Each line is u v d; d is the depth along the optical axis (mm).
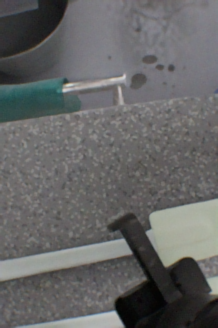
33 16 1478
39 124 542
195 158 535
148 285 364
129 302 355
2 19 1480
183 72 1457
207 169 534
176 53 1462
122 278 528
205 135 536
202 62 1458
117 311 365
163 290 353
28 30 1475
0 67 1324
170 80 1456
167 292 353
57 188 536
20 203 536
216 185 532
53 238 533
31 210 535
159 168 535
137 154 537
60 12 1476
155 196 533
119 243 522
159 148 537
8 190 538
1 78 1470
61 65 1468
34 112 661
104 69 1464
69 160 538
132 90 1457
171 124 538
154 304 357
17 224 535
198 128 537
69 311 527
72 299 527
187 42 1463
